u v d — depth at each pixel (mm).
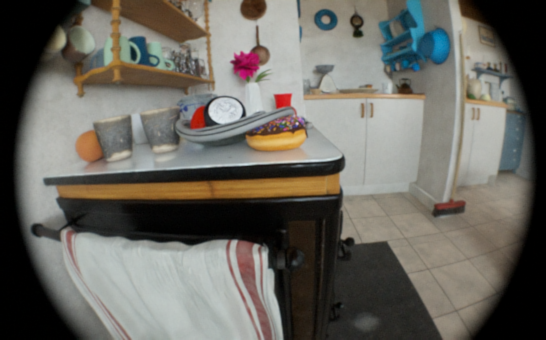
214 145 413
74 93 407
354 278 964
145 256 231
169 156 365
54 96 342
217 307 222
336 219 318
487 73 1718
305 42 1925
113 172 296
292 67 1079
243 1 952
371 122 1567
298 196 308
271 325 257
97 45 459
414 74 1547
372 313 749
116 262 245
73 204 346
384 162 1660
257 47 1025
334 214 314
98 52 430
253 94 1001
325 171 269
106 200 334
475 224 1159
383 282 903
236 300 253
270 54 1064
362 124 1578
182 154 370
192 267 220
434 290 776
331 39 1896
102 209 340
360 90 1551
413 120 1531
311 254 340
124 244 239
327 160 269
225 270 228
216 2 977
